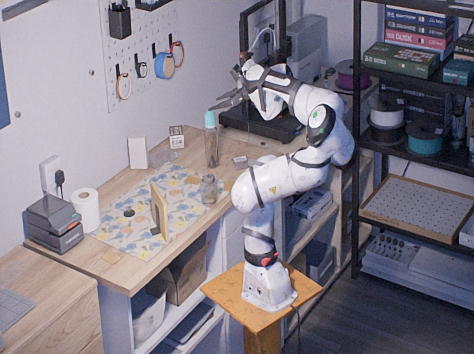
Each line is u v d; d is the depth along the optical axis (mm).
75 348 2887
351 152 2836
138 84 3591
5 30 2957
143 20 3554
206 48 4010
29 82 3090
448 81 3814
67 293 2871
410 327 4064
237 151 3675
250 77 3069
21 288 2911
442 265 4202
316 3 4544
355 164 4202
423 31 4046
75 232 3101
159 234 3144
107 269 2978
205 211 3264
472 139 3852
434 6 3712
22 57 3043
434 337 3992
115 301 2951
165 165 3598
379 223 4217
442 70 3936
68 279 2940
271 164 2901
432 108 4109
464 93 3747
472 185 4309
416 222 4152
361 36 4440
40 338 2733
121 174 3561
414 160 3995
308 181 2810
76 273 2968
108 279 2927
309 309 4168
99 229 3199
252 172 2916
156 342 3109
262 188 2893
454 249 4006
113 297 2951
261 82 3026
